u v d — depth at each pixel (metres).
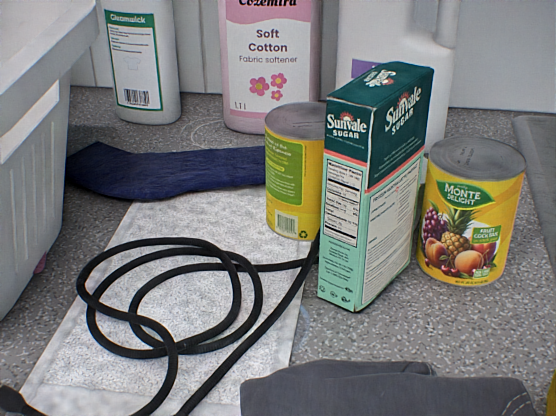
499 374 0.507
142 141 0.817
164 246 0.634
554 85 0.857
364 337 0.540
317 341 0.536
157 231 0.654
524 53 0.842
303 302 0.575
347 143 0.488
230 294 0.576
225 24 0.766
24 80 0.454
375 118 0.469
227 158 0.743
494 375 0.506
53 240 0.638
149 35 0.788
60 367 0.508
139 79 0.819
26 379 0.504
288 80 0.788
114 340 0.531
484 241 0.565
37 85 0.473
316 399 0.458
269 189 0.633
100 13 0.894
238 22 0.757
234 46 0.773
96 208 0.696
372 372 0.485
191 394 0.486
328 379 0.469
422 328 0.548
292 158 0.595
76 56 0.539
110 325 0.546
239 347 0.513
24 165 0.530
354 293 0.550
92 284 0.588
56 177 0.611
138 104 0.837
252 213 0.679
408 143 0.527
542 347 0.530
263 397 0.452
